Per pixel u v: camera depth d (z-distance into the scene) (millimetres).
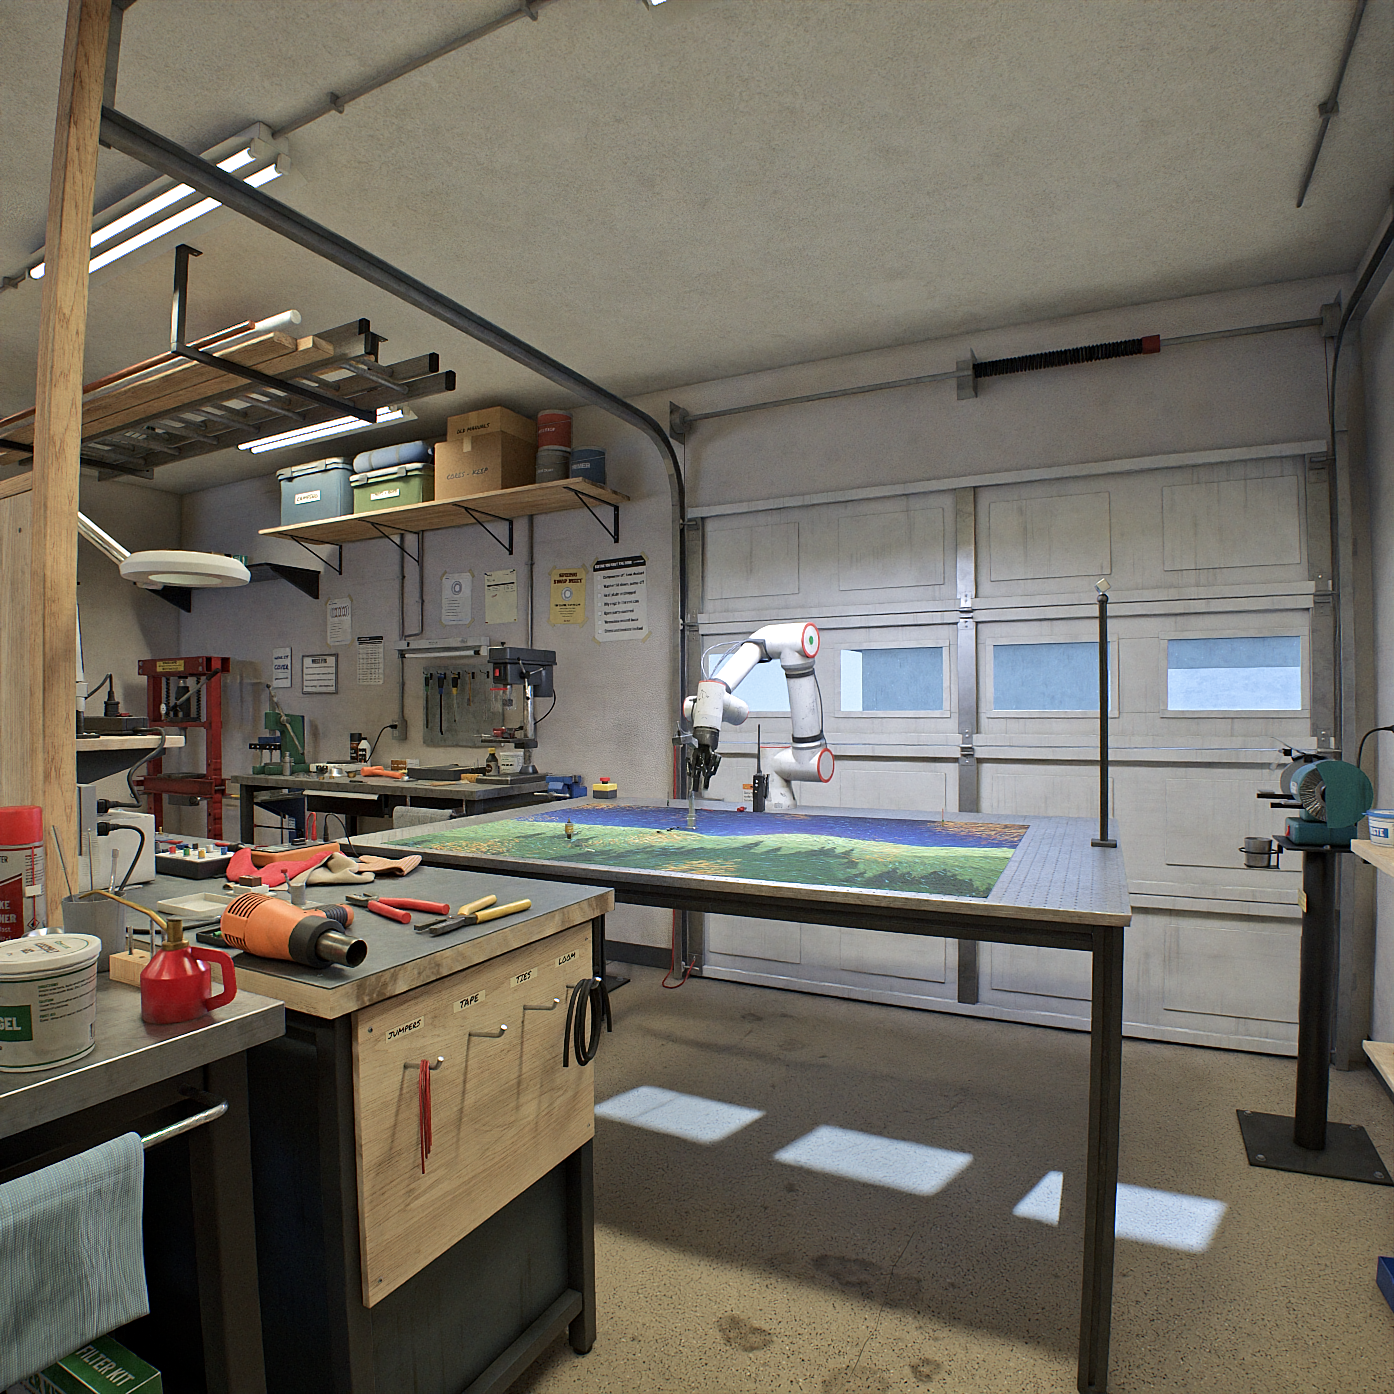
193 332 3234
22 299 2880
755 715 3728
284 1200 1169
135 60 1794
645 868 1830
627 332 3352
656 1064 2894
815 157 2243
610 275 2892
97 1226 712
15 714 1277
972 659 3289
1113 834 2240
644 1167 2225
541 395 4035
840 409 3595
